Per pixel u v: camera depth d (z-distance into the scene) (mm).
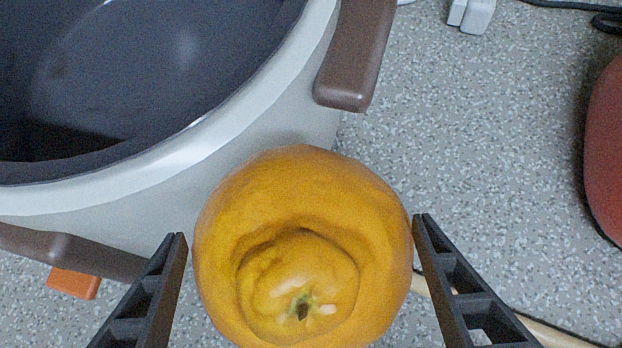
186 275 309
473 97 340
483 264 293
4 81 270
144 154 156
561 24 358
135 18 325
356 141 336
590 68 341
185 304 302
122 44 317
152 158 154
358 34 189
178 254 105
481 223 304
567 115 328
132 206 164
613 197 260
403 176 322
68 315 306
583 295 280
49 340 301
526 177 313
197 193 179
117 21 325
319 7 173
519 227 300
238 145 166
